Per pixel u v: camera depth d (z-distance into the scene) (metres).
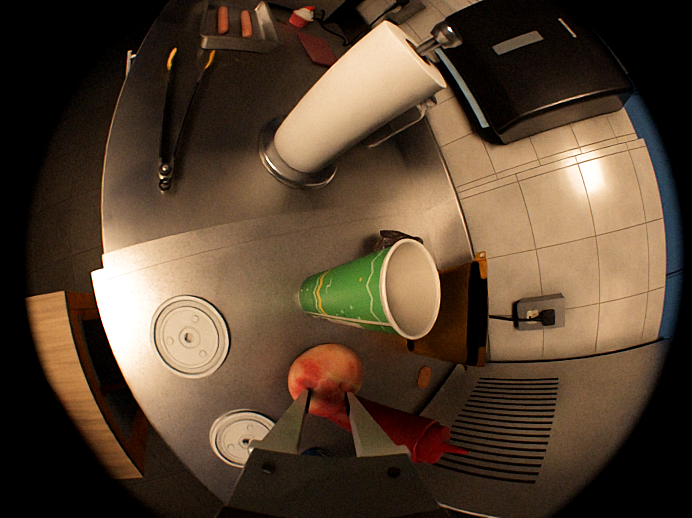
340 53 0.481
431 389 0.462
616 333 0.232
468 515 0.121
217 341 0.207
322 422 0.271
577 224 0.298
